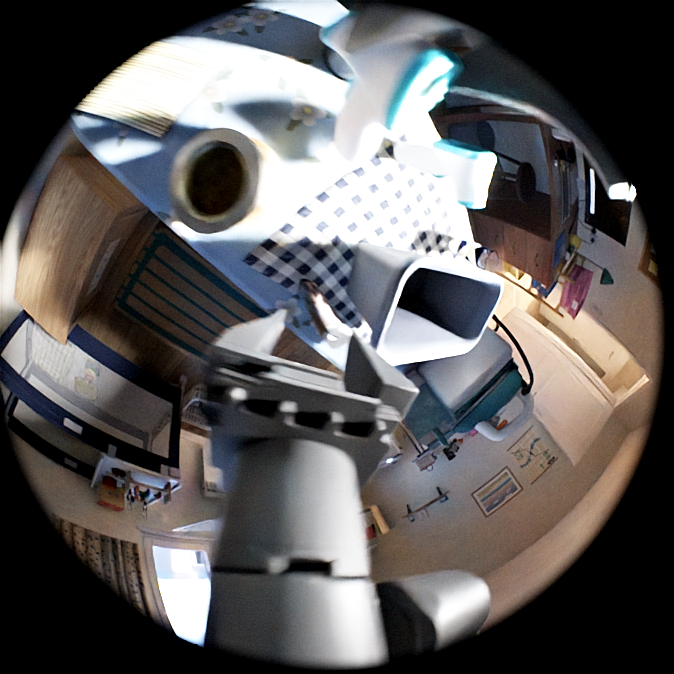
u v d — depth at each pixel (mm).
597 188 417
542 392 1740
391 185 270
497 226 1179
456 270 218
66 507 344
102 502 537
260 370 95
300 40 106
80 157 287
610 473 606
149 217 779
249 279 287
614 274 662
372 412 89
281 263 290
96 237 428
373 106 88
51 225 291
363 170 247
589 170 393
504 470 1685
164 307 1063
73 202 312
